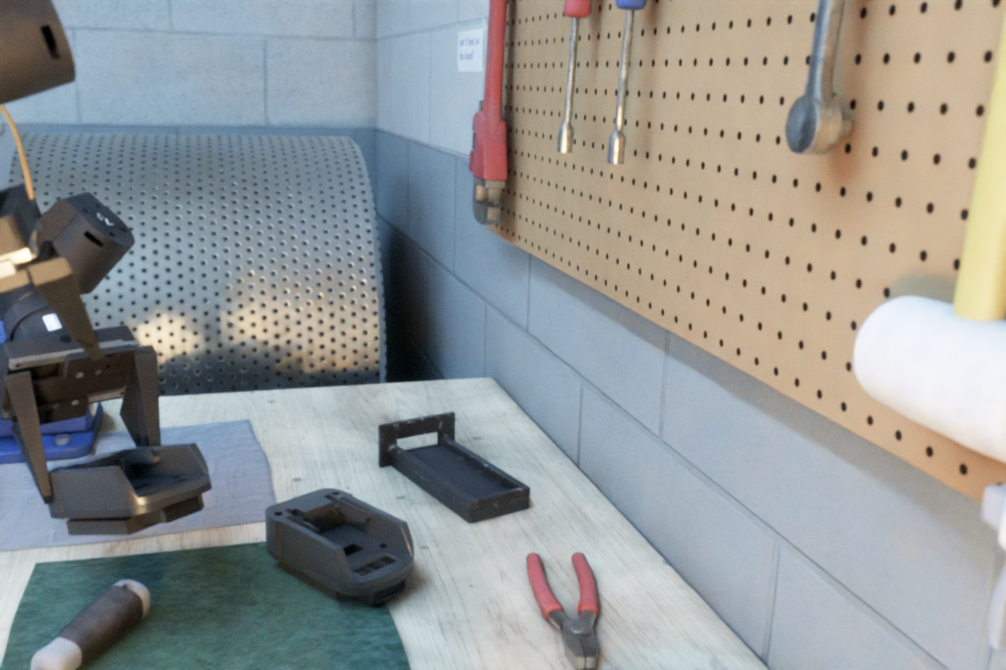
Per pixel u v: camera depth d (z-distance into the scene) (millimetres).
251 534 925
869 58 559
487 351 1467
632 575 868
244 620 771
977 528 529
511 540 928
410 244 1994
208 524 940
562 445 1165
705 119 745
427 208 1822
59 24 474
